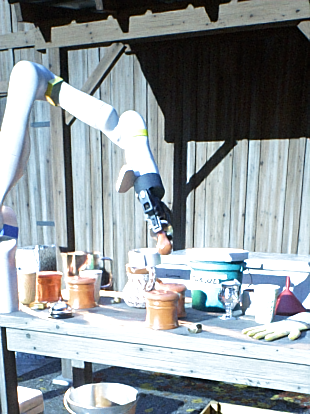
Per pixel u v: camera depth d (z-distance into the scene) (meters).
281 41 3.375
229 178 3.727
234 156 3.675
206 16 2.501
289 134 3.498
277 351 1.278
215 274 1.656
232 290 1.558
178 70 3.675
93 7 3.212
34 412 2.206
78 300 1.712
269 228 3.707
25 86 1.352
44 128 4.201
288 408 3.019
